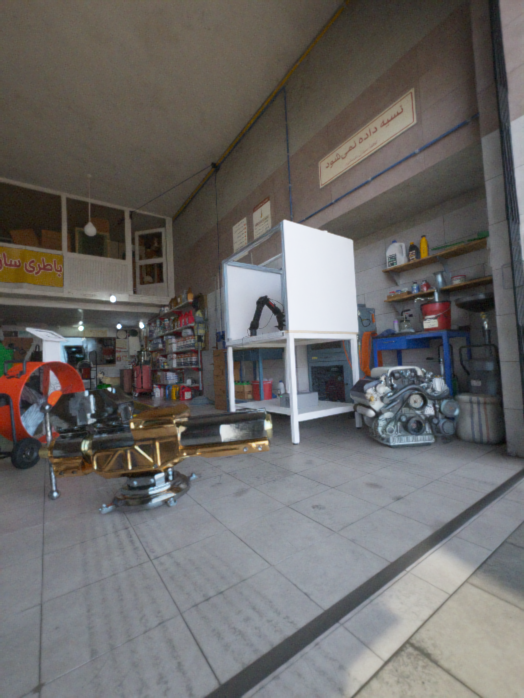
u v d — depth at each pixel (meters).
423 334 2.759
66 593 0.894
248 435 1.439
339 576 0.908
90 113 4.345
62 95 4.043
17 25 3.212
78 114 4.352
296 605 0.807
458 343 2.950
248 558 1.014
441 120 2.385
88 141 4.868
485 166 1.972
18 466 2.048
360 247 3.851
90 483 1.775
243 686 0.606
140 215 7.269
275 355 3.944
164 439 1.448
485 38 1.962
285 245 2.425
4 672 0.663
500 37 1.860
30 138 4.748
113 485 1.727
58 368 2.677
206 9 3.153
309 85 3.558
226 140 4.994
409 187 2.745
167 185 6.136
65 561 1.047
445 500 1.351
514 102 1.846
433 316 2.680
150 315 8.010
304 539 1.107
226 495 1.518
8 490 1.729
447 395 2.177
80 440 1.501
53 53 3.510
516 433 1.861
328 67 3.318
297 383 3.802
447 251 2.806
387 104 2.757
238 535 1.154
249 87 4.062
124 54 3.560
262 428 1.428
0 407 2.174
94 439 1.494
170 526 1.245
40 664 0.678
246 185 4.696
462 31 2.258
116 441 1.477
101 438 1.492
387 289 3.554
